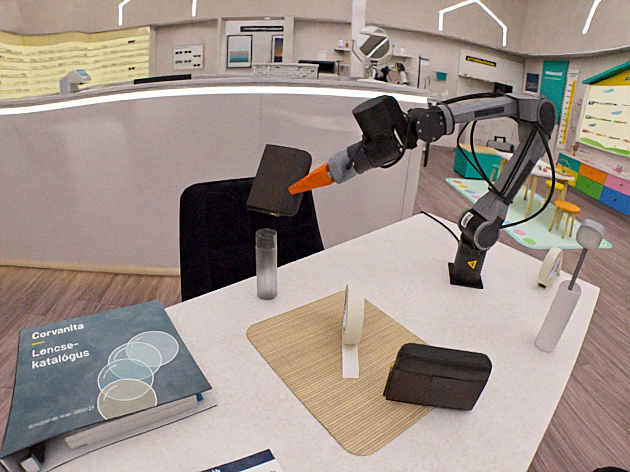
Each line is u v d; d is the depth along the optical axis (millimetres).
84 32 4608
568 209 2663
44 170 1673
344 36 5483
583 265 2338
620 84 3658
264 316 627
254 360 527
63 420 322
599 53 3843
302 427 419
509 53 5590
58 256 1912
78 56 4616
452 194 3701
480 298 689
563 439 1055
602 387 1265
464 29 5098
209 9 4835
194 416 420
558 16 4198
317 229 1133
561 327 501
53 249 1889
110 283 1941
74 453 333
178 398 397
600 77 3856
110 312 528
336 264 801
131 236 1884
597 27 3629
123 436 368
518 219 3157
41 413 323
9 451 282
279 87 1611
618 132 3702
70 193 1747
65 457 327
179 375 434
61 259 1922
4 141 1574
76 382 378
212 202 993
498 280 753
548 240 2744
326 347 557
